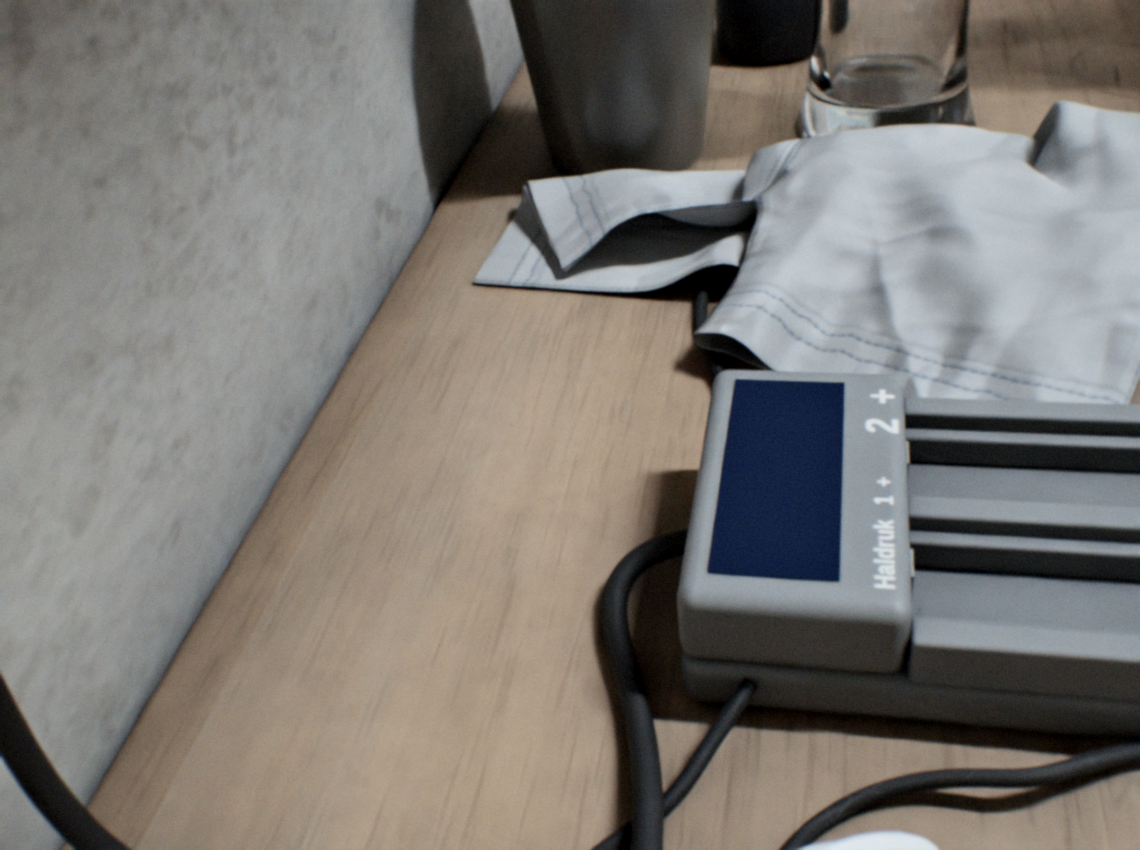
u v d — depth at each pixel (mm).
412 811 239
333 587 293
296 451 339
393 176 415
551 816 235
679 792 231
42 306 234
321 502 319
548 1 402
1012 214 347
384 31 401
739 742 244
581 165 446
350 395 358
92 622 254
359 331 390
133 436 266
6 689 191
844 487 253
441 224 440
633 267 396
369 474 327
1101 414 275
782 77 517
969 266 335
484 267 406
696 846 226
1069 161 369
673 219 419
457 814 237
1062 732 235
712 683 246
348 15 372
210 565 301
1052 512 252
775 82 513
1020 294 329
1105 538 249
